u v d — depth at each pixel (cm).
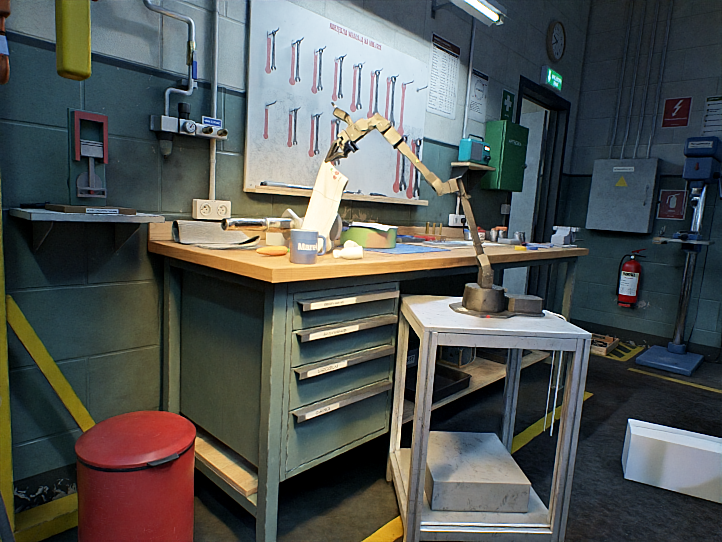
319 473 190.9
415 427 135.5
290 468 141.7
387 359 168.8
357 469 195.5
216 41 178.1
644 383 324.0
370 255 168.6
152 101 166.7
